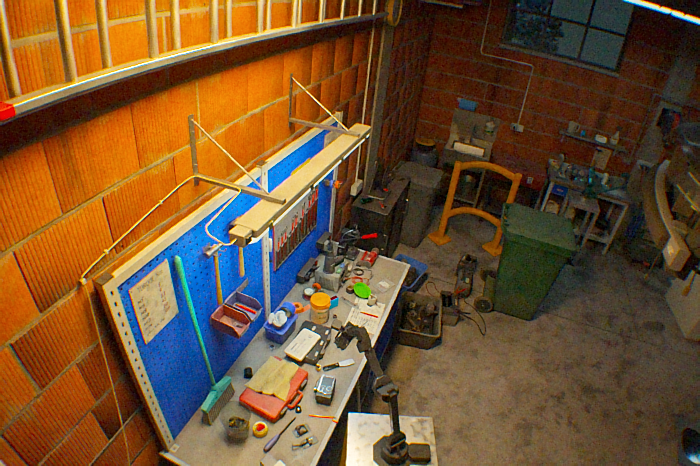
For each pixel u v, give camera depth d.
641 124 4.819
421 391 3.344
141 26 1.135
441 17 5.148
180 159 1.516
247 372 2.259
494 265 4.899
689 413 3.196
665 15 4.066
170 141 1.434
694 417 3.156
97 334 1.295
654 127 4.747
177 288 1.649
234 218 1.936
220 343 2.132
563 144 5.371
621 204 4.899
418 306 3.973
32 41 0.828
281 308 2.520
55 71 0.917
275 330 2.452
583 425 3.116
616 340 3.977
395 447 1.920
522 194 5.961
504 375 3.537
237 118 1.798
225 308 2.036
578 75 4.854
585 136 5.110
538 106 5.257
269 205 1.520
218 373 2.195
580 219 5.621
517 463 2.828
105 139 1.152
